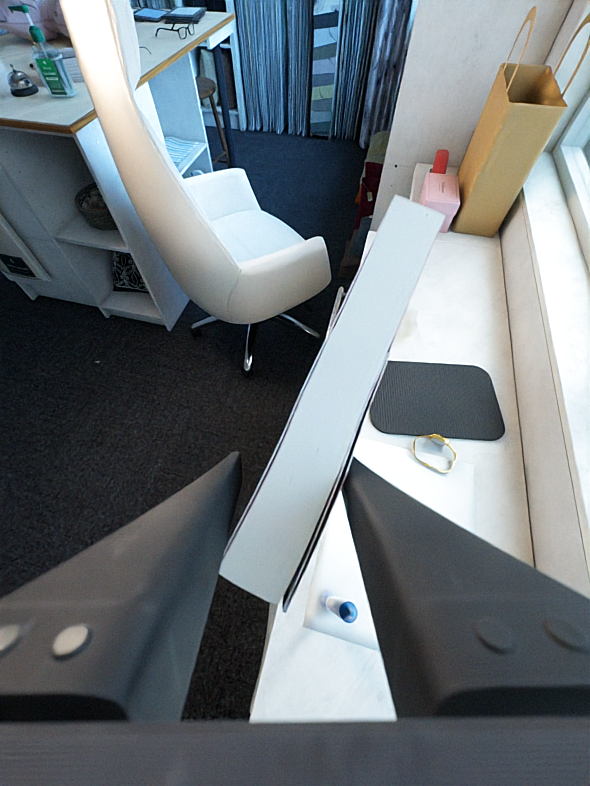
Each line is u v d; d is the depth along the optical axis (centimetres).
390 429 50.4
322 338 170.8
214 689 98.7
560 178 72.3
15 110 102.7
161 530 6.9
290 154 277.8
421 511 7.4
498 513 44.3
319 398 10.3
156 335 172.7
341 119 279.8
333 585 40.0
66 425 145.5
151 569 5.7
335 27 230.6
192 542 6.6
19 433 143.6
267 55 259.5
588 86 68.6
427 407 52.4
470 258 72.5
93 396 153.3
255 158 274.5
